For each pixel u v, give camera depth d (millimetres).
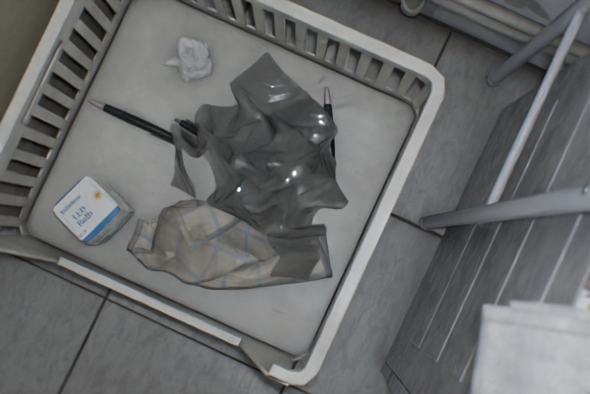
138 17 1309
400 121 1300
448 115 1582
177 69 1304
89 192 1179
